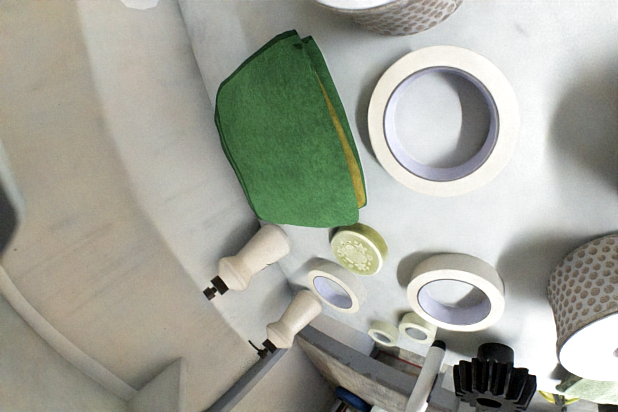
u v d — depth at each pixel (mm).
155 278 262
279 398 464
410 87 126
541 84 67
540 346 117
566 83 56
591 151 57
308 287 412
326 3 77
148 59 229
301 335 452
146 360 233
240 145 241
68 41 137
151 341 245
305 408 565
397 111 143
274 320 450
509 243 120
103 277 203
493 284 123
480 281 131
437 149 136
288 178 205
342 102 170
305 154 174
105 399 153
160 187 270
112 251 216
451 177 120
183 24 257
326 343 411
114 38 184
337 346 396
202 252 324
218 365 333
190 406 274
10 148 108
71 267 171
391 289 245
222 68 252
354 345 815
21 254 121
